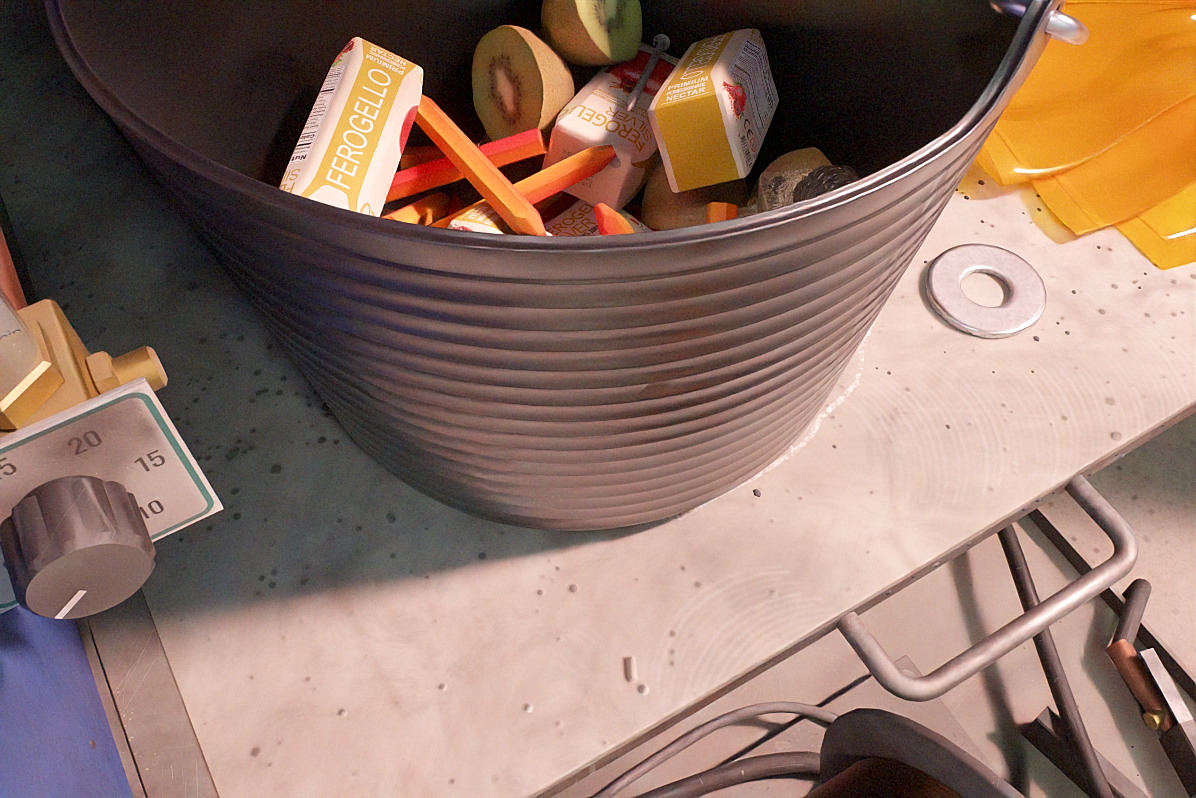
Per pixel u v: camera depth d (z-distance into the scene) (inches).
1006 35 14.65
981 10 15.67
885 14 18.34
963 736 26.80
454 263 10.92
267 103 19.30
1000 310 21.22
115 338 21.39
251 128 18.88
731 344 13.13
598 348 12.49
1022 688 28.34
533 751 16.69
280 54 19.39
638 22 21.39
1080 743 25.81
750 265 11.52
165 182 12.71
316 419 20.23
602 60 20.41
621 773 27.29
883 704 27.30
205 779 16.06
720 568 18.39
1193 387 20.33
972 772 15.88
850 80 19.65
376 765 16.60
